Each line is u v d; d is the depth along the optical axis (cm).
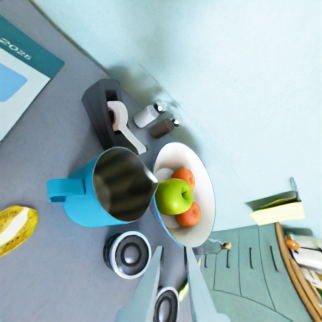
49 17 29.4
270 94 33.8
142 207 18.5
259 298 74.4
